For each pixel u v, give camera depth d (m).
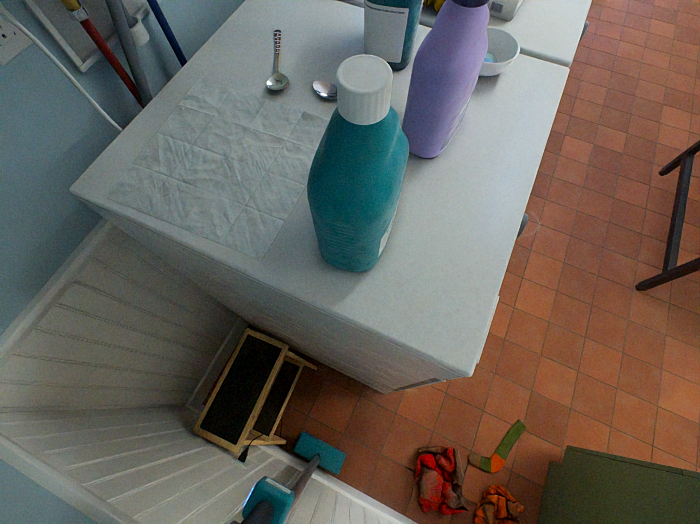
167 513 0.702
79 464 0.722
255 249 0.538
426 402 1.729
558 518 1.411
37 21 0.555
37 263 0.710
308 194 0.382
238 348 1.364
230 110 0.651
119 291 0.947
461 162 0.602
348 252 0.452
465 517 1.542
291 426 1.689
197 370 1.572
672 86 2.568
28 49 0.559
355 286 0.514
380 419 1.699
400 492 1.580
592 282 1.971
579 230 2.102
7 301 0.685
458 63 0.445
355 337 0.594
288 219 0.559
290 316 0.729
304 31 0.739
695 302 1.922
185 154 0.609
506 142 0.619
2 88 0.548
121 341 1.033
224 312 1.589
